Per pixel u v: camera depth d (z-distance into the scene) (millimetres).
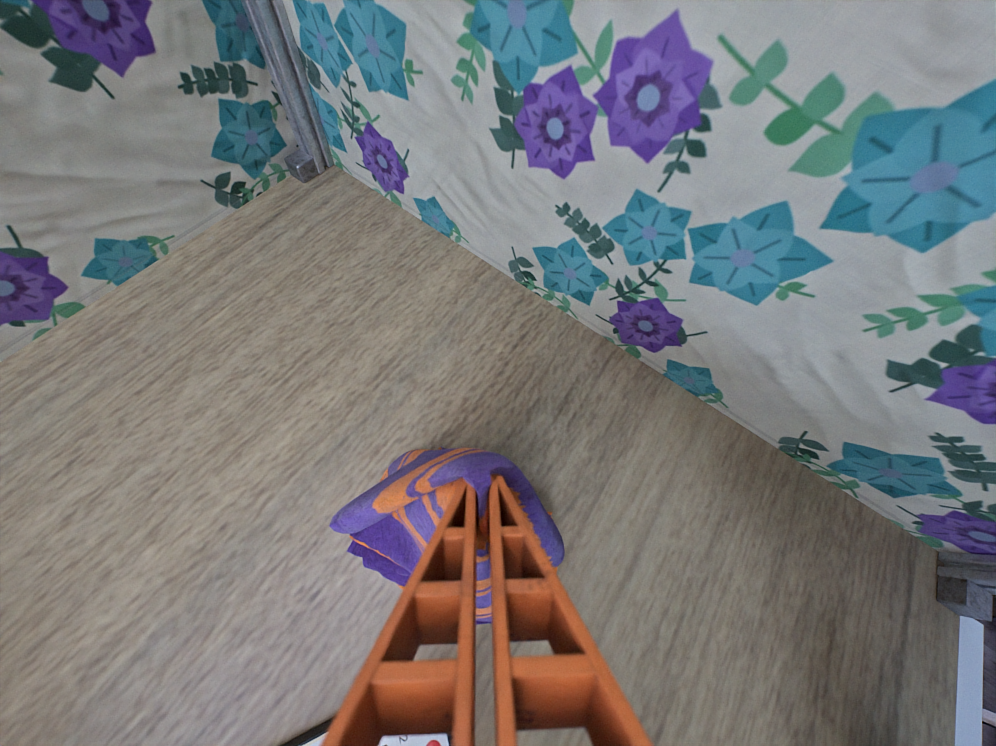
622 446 413
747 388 393
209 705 282
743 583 370
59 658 282
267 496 346
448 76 321
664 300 369
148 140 360
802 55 193
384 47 336
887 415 322
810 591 376
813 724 329
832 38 183
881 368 294
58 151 314
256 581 318
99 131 328
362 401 395
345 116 438
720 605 359
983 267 214
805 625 362
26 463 331
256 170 468
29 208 319
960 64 168
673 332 394
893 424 325
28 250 333
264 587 317
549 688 61
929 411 297
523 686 61
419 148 407
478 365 430
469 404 409
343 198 507
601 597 348
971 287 224
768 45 197
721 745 314
